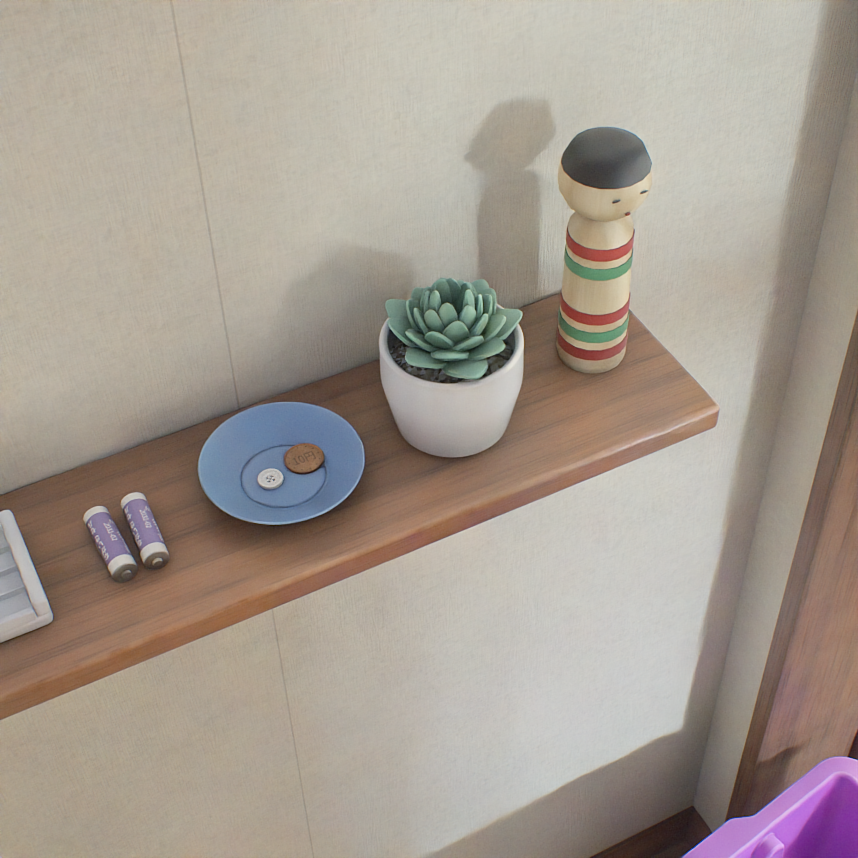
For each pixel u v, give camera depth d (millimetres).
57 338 772
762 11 860
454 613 1133
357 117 770
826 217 1019
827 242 1029
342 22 726
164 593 770
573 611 1217
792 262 1039
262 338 842
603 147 777
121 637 751
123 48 678
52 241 730
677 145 901
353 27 731
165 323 800
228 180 757
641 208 924
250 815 1187
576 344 869
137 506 795
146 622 757
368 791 1254
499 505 820
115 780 1065
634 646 1310
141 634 752
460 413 796
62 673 737
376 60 751
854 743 1521
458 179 833
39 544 796
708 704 1467
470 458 835
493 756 1321
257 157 756
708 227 968
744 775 1452
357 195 805
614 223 812
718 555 1272
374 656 1119
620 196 780
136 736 1041
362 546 790
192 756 1091
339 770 1207
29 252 728
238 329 829
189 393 844
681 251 971
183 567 782
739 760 1470
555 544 1136
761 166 953
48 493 822
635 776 1499
